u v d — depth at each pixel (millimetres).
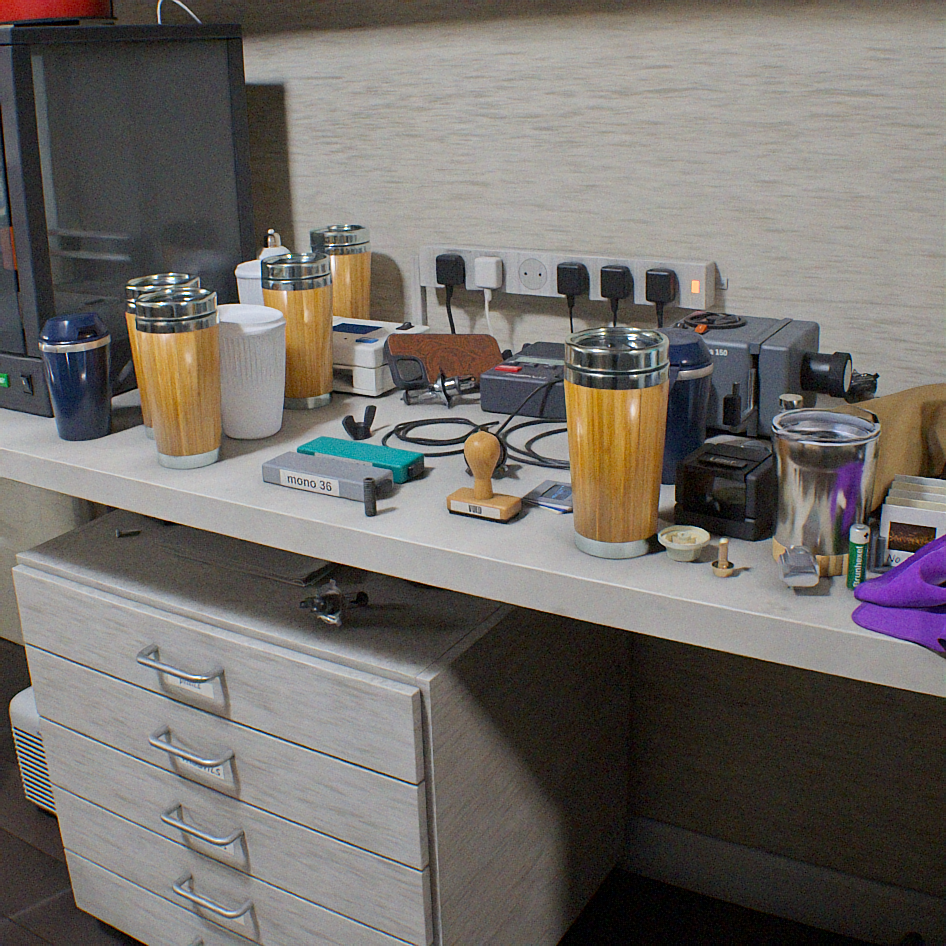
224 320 1254
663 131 1395
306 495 1089
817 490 856
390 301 1671
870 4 1230
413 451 1141
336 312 1572
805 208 1327
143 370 1160
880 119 1257
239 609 1257
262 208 1755
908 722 1406
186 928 1400
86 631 1344
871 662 786
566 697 1390
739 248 1381
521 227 1530
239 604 1269
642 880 1655
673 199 1410
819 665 807
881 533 877
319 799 1200
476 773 1206
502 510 1000
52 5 1434
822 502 858
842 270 1321
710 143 1368
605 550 925
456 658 1140
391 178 1619
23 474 1247
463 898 1214
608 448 896
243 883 1310
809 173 1314
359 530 1005
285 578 1324
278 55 1671
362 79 1605
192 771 1304
